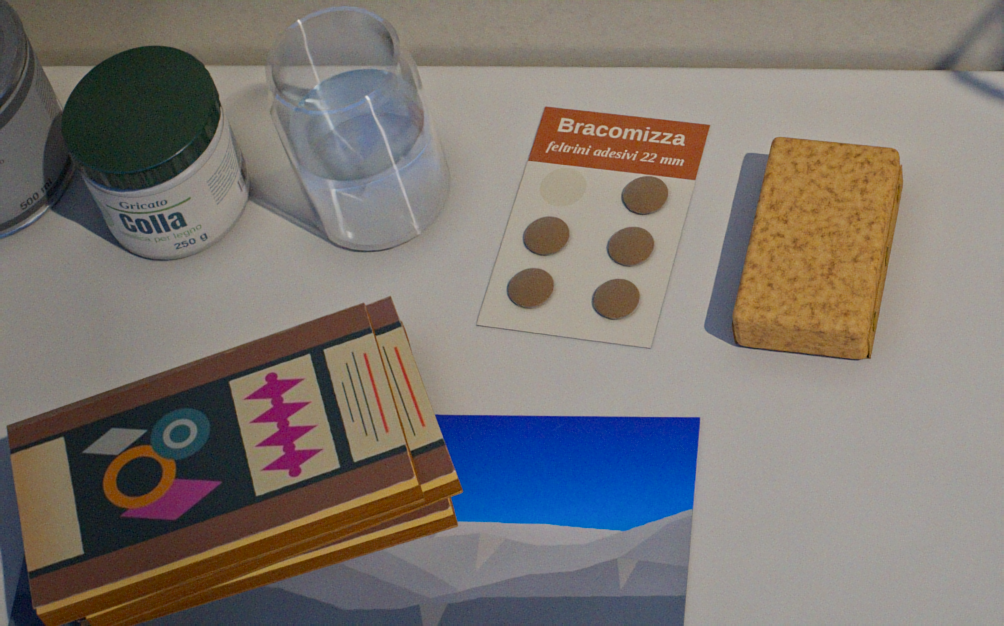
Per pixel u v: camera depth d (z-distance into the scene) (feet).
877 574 3.336
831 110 3.810
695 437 3.476
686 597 3.336
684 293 3.630
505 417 3.518
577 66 3.908
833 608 3.311
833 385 3.518
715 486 3.435
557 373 3.564
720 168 3.760
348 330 3.436
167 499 3.267
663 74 3.877
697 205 3.722
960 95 3.809
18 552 3.446
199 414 3.363
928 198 3.699
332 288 3.681
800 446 3.463
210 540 3.209
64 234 3.780
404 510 3.347
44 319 3.686
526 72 3.900
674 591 3.335
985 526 3.367
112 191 3.581
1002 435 3.450
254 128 3.876
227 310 3.671
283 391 3.375
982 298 3.587
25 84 3.647
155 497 3.272
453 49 3.932
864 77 3.844
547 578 3.360
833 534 3.377
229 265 3.721
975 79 3.826
